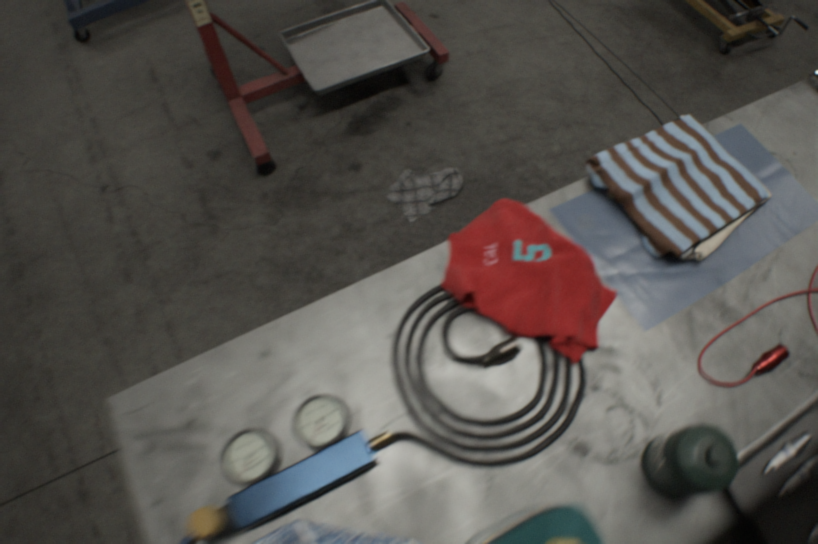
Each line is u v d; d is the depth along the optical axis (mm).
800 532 502
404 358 606
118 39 2311
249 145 1758
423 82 2094
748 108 802
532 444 564
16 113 2106
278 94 2081
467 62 2148
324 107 2039
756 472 536
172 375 609
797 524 507
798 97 818
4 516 1333
